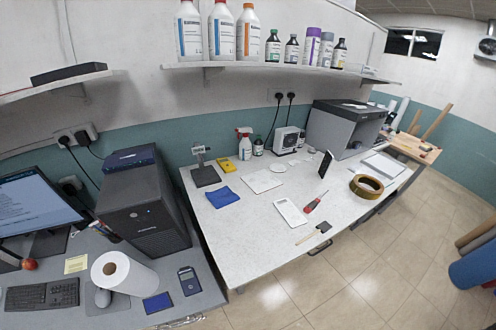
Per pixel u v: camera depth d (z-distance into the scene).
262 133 0.994
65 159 0.563
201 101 0.711
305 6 0.580
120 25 0.387
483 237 0.764
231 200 0.668
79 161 0.602
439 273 0.868
